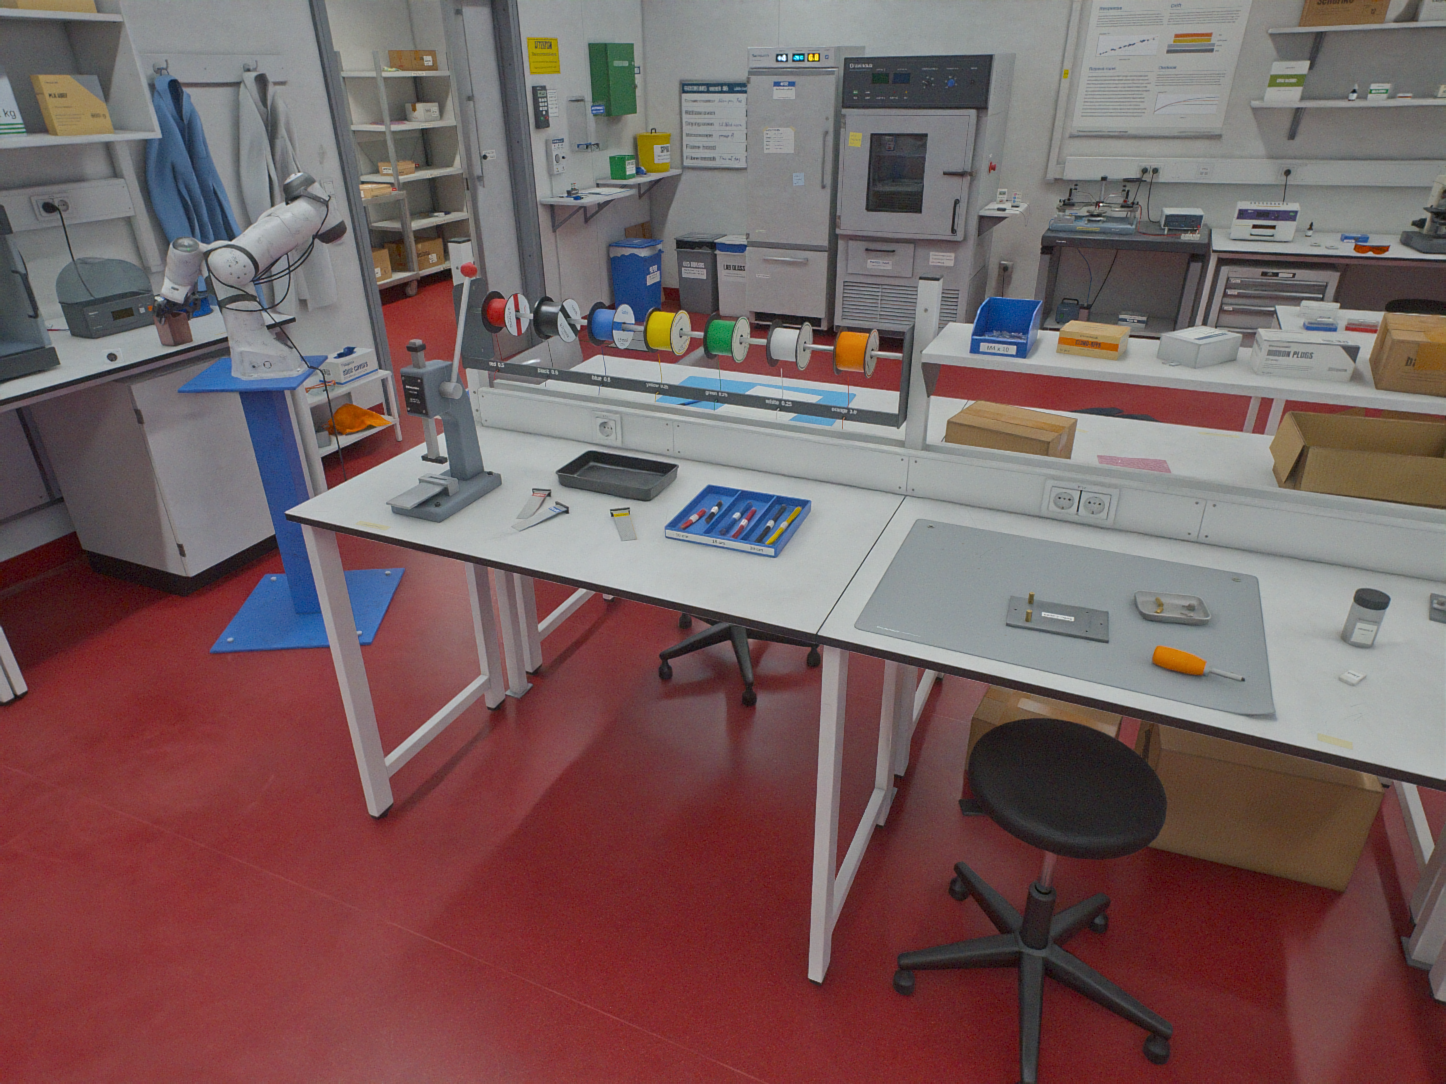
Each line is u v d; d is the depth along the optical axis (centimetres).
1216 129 568.7
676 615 331.7
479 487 205.0
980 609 162.2
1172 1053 186.2
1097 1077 181.8
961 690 290.8
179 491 329.9
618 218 700.4
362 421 471.2
